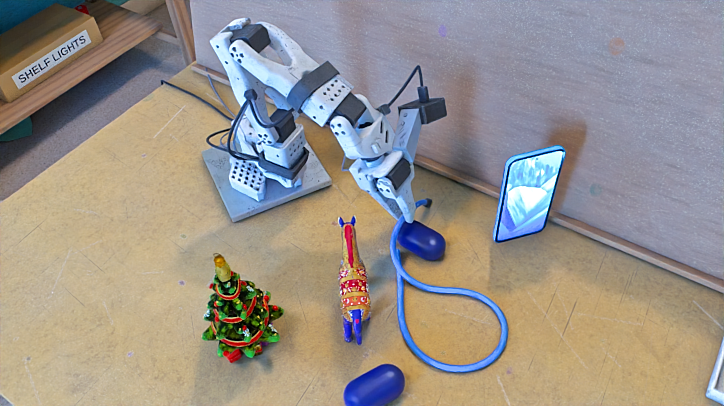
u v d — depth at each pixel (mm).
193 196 865
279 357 693
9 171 2078
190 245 806
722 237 700
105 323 732
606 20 653
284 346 702
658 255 752
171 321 730
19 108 1954
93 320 736
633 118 689
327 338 706
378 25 816
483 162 832
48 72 2049
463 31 752
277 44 687
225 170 876
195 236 816
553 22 685
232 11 954
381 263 774
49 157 2116
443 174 864
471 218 817
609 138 716
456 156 852
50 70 2052
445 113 729
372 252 786
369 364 682
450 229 806
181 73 1062
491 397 651
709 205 690
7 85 1942
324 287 753
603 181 747
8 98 1961
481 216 819
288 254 790
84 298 757
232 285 617
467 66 773
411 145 705
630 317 708
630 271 751
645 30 636
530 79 734
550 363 674
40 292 766
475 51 756
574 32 678
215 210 846
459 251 782
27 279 780
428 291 743
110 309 745
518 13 702
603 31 660
